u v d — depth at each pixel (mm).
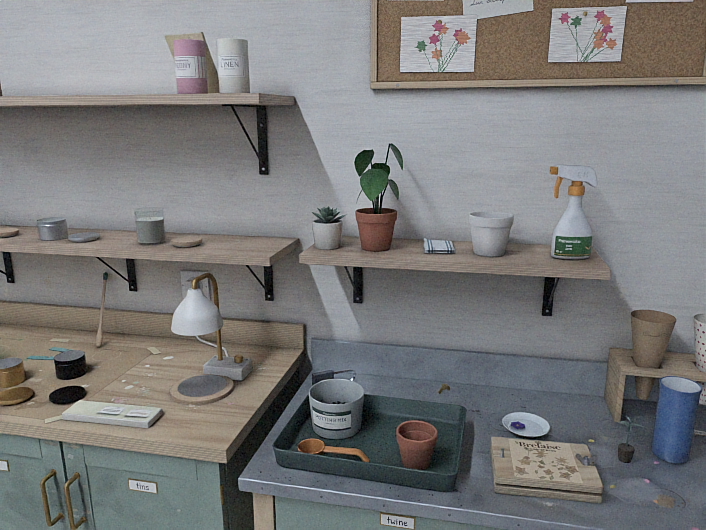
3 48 1565
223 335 1618
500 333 1461
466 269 1215
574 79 1262
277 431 1279
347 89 1391
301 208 1493
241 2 1394
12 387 1358
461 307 1466
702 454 1186
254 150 1420
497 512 1016
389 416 1333
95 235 1488
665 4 1194
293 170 1472
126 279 1626
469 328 1476
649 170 1291
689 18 1191
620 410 1301
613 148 1295
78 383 1377
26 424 1200
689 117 1247
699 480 1102
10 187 1673
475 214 1302
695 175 1273
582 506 1031
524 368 1454
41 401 1291
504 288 1430
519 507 1029
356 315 1536
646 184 1299
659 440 1162
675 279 1337
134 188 1585
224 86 1248
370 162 1326
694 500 1046
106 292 1692
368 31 1347
